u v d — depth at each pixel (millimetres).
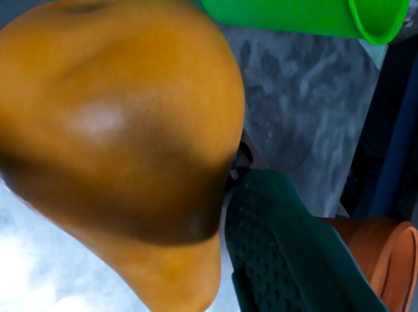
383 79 1117
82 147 73
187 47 80
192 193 90
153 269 110
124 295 231
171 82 76
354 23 170
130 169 76
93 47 76
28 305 188
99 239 95
